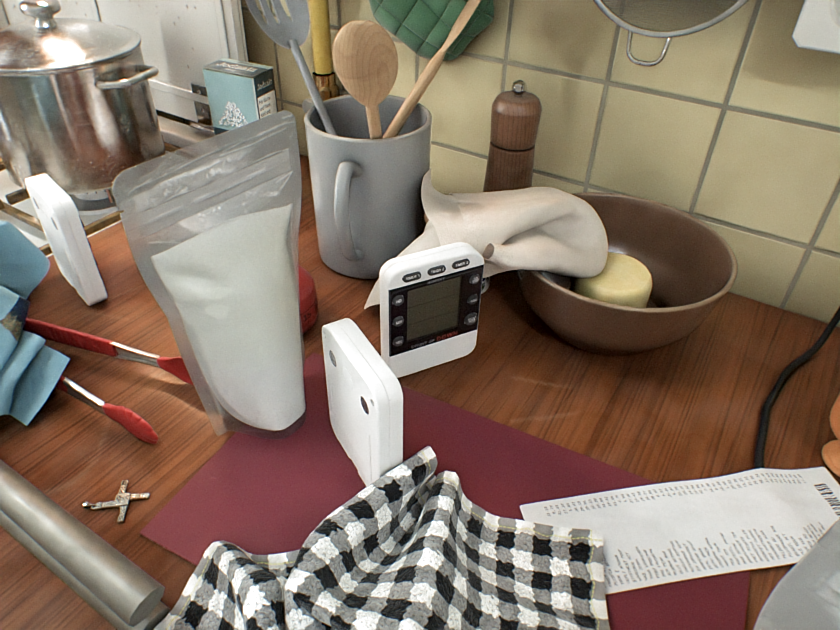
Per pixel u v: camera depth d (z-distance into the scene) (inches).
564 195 22.48
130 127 30.55
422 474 15.74
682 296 22.93
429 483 16.87
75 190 30.41
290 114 15.93
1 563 15.52
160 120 37.83
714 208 23.92
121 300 23.93
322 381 20.57
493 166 24.69
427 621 12.26
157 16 33.69
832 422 17.60
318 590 12.72
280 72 32.48
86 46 28.29
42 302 23.75
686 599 15.02
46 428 18.93
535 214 21.01
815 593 7.62
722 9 18.92
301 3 23.79
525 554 15.68
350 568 13.83
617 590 15.13
